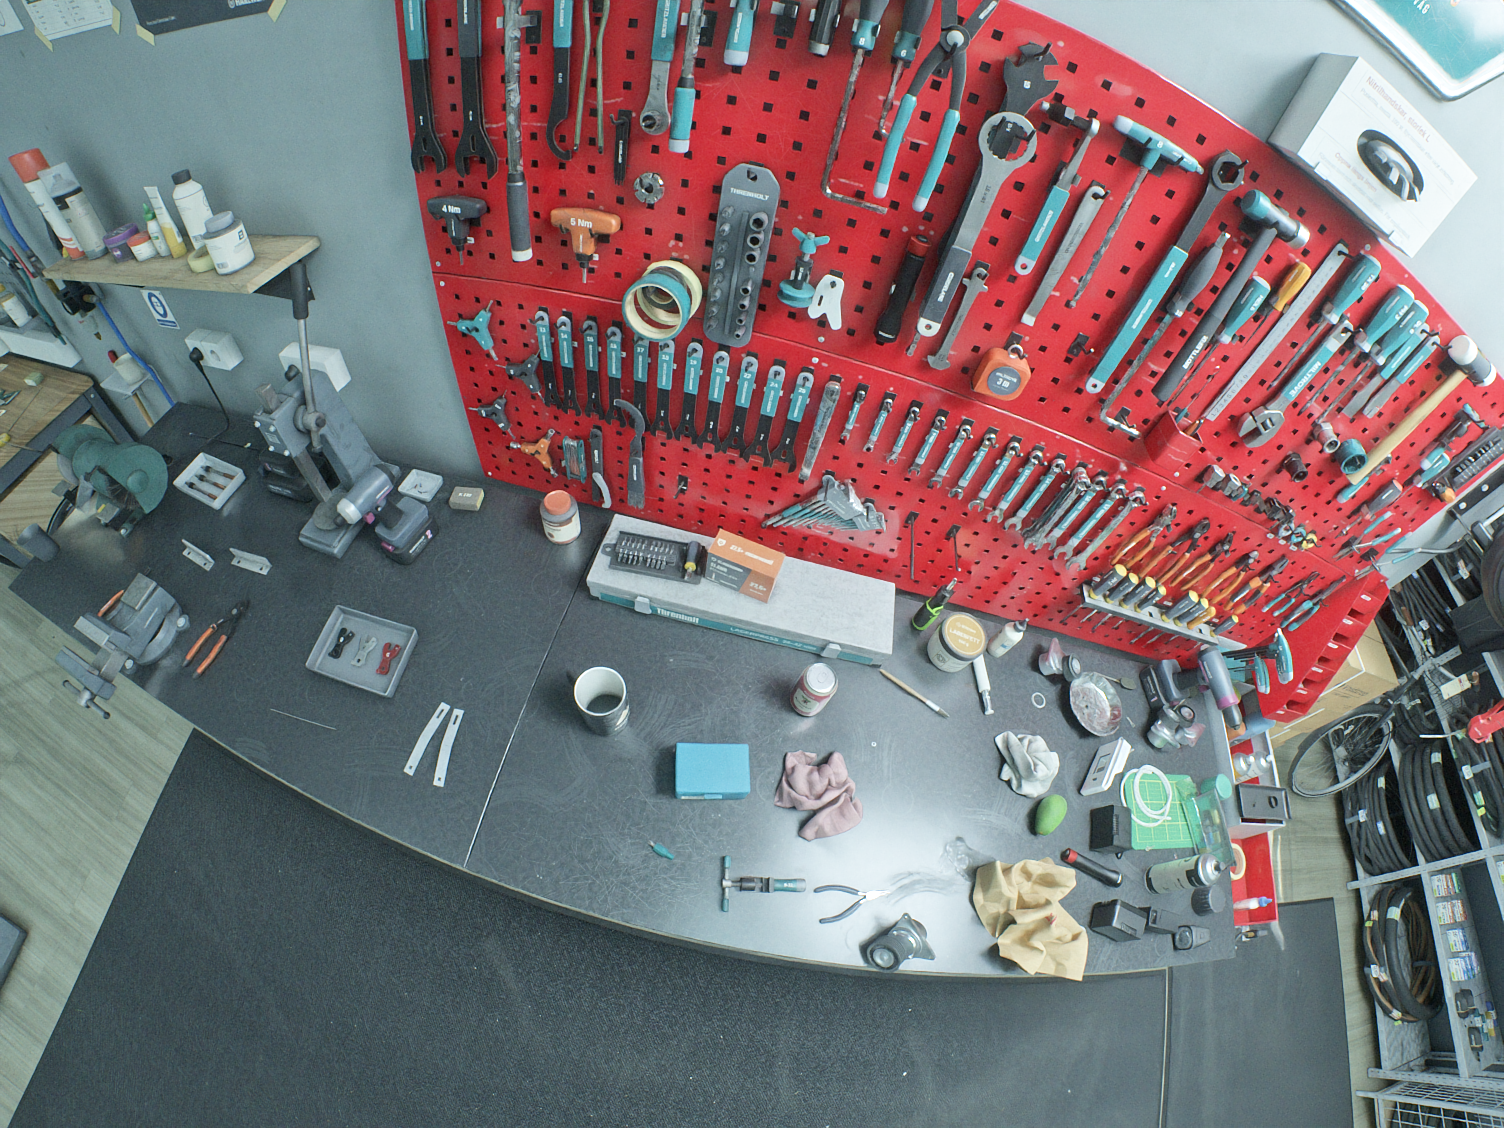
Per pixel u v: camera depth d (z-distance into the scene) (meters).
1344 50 0.256
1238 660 1.079
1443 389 0.447
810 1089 1.182
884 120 0.459
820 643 1.002
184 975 0.827
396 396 0.952
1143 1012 1.414
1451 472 0.552
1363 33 0.235
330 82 0.437
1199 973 1.516
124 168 0.474
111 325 0.745
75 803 0.922
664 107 0.479
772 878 0.769
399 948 1.150
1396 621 2.264
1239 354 0.573
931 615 1.060
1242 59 0.312
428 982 1.121
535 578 0.999
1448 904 1.247
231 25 0.338
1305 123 0.307
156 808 1.059
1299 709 0.996
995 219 0.537
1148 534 0.861
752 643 1.024
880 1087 1.209
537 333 0.766
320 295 0.749
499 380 0.866
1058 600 1.091
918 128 0.472
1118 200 0.476
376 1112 0.838
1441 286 0.381
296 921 1.075
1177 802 0.992
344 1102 0.821
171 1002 0.764
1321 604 0.917
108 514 0.661
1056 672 1.084
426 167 0.548
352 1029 0.958
